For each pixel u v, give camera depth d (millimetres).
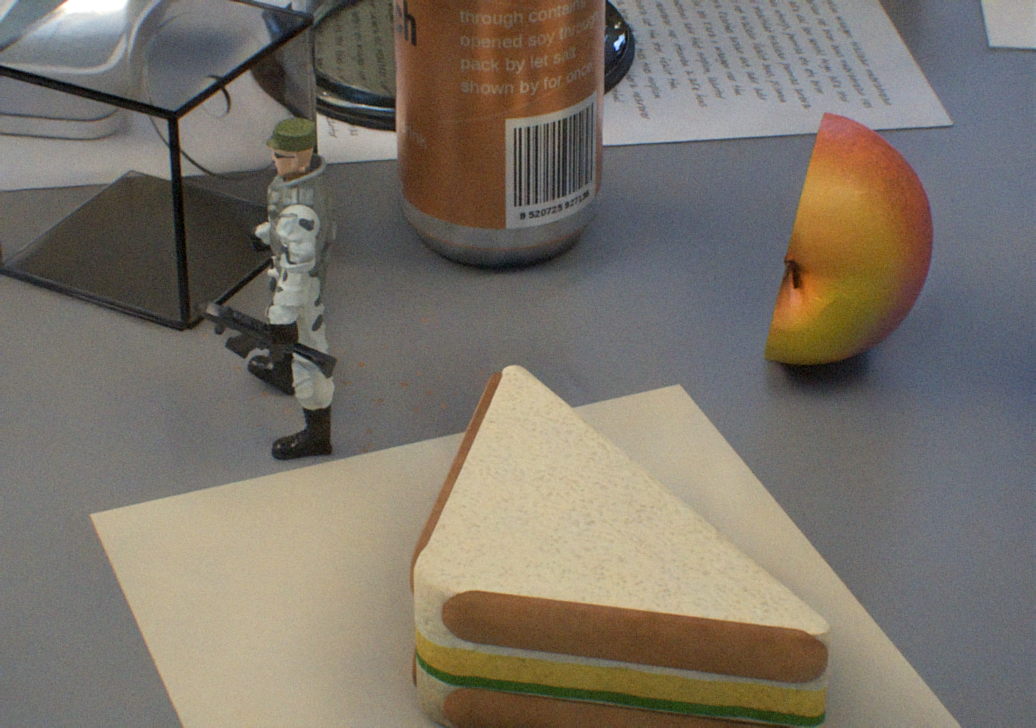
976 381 778
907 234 749
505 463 662
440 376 780
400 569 698
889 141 909
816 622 606
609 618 611
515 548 631
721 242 849
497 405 684
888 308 752
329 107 922
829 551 707
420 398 771
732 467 739
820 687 612
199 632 675
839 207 739
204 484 734
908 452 747
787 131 914
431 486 731
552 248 832
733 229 856
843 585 692
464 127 801
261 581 694
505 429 675
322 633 675
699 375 781
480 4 777
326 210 717
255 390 775
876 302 748
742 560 627
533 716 631
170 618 680
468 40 784
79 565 701
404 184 832
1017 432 755
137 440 752
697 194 876
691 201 872
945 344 796
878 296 747
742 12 998
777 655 605
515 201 813
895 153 763
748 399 770
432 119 805
